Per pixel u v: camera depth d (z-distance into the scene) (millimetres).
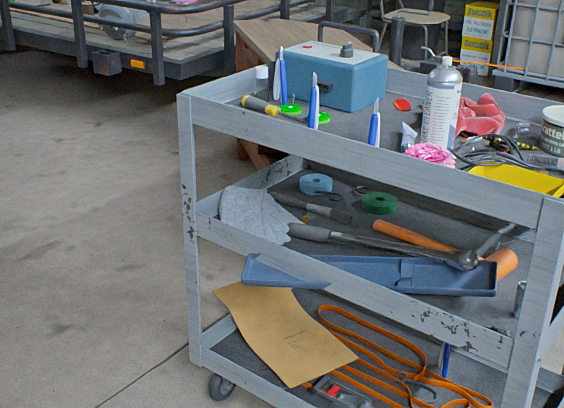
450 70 1292
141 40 3597
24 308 2286
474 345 1282
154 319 2243
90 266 2521
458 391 1753
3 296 2345
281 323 1968
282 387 1757
